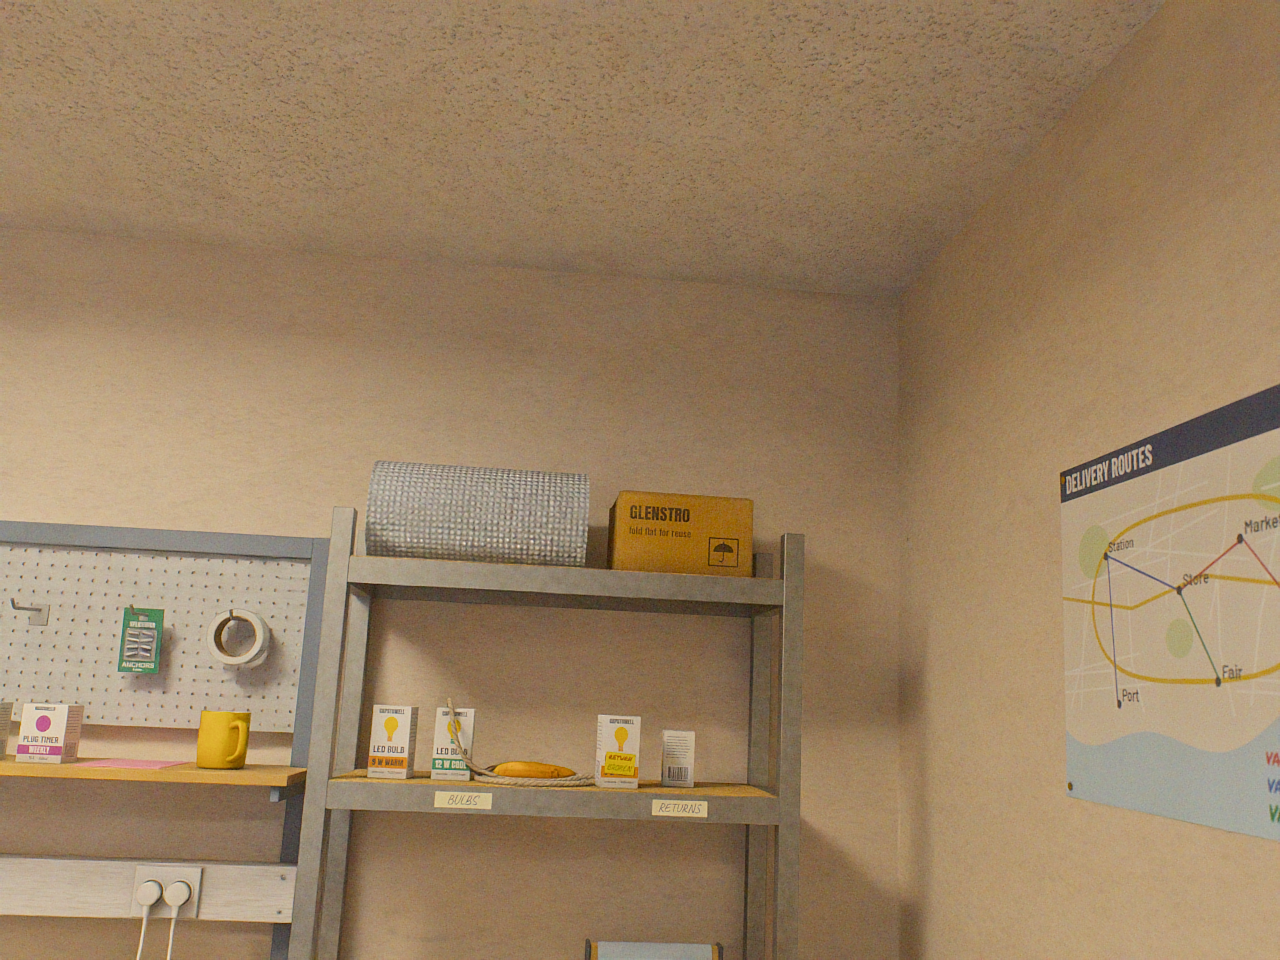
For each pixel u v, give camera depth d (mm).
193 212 2090
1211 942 1151
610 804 1799
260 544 2079
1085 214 1532
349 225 2116
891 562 2245
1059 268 1602
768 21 1432
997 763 1710
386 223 2100
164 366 2181
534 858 2072
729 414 2272
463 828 2070
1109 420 1430
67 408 2148
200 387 2180
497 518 1922
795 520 2243
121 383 2167
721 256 2183
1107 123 1485
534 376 2248
